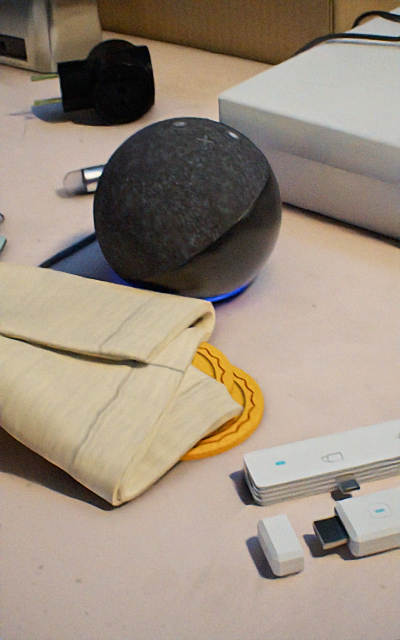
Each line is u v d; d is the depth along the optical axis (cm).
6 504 46.6
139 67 77.3
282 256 62.6
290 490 45.6
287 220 66.1
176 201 54.3
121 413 47.5
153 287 57.0
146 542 44.3
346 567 42.5
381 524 42.7
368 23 77.2
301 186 66.3
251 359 54.5
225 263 55.8
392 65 70.0
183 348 51.7
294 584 41.9
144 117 80.4
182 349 51.6
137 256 55.8
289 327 56.6
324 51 72.6
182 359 50.9
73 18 88.4
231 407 49.0
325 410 50.8
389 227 63.3
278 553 41.7
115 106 79.3
